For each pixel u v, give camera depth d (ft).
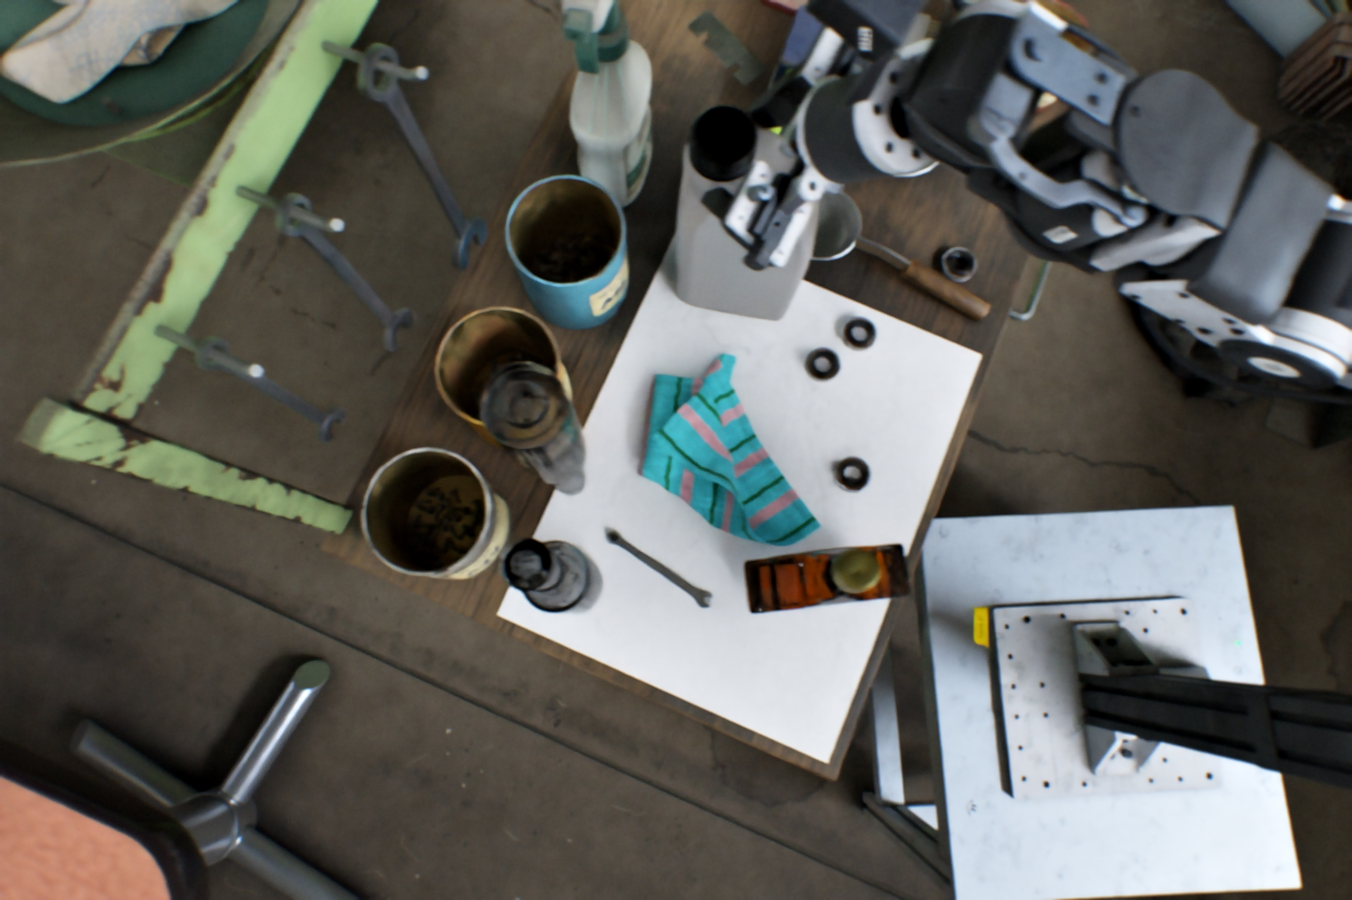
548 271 2.488
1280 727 2.252
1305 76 5.386
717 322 2.496
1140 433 5.168
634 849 4.665
